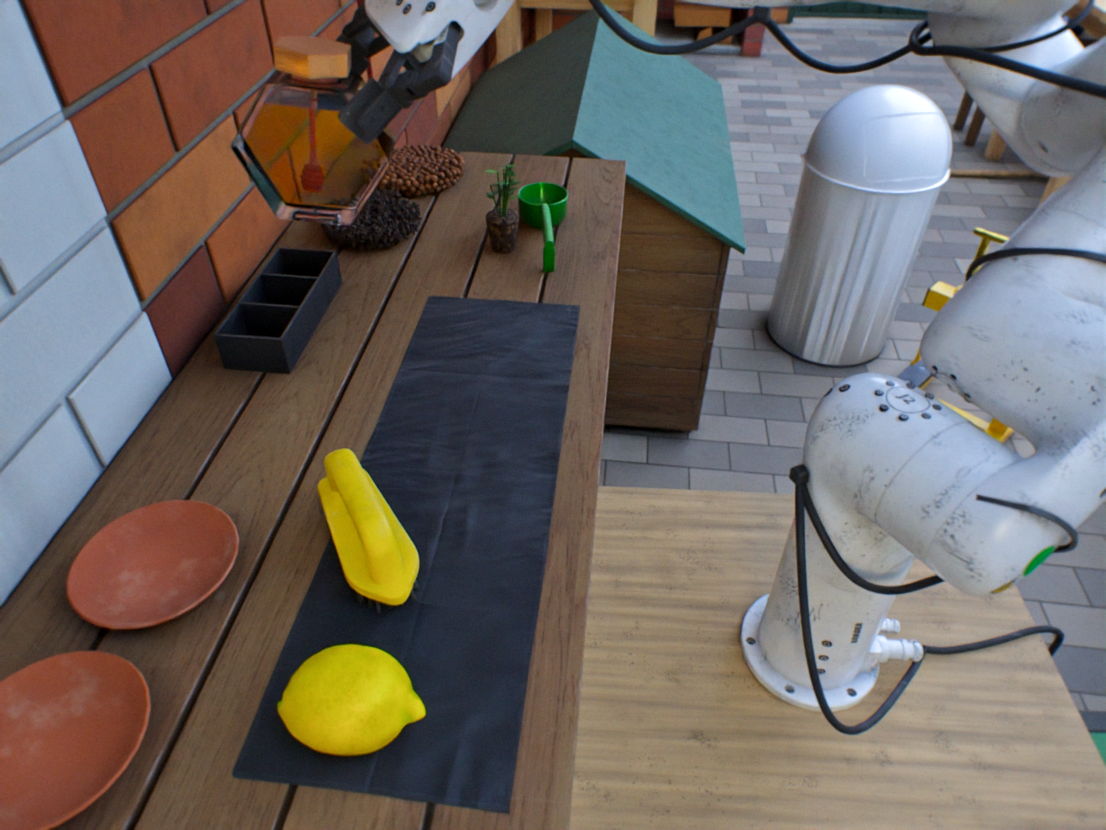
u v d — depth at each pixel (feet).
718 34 2.069
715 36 2.067
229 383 2.993
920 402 1.793
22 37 2.176
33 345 2.300
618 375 6.397
